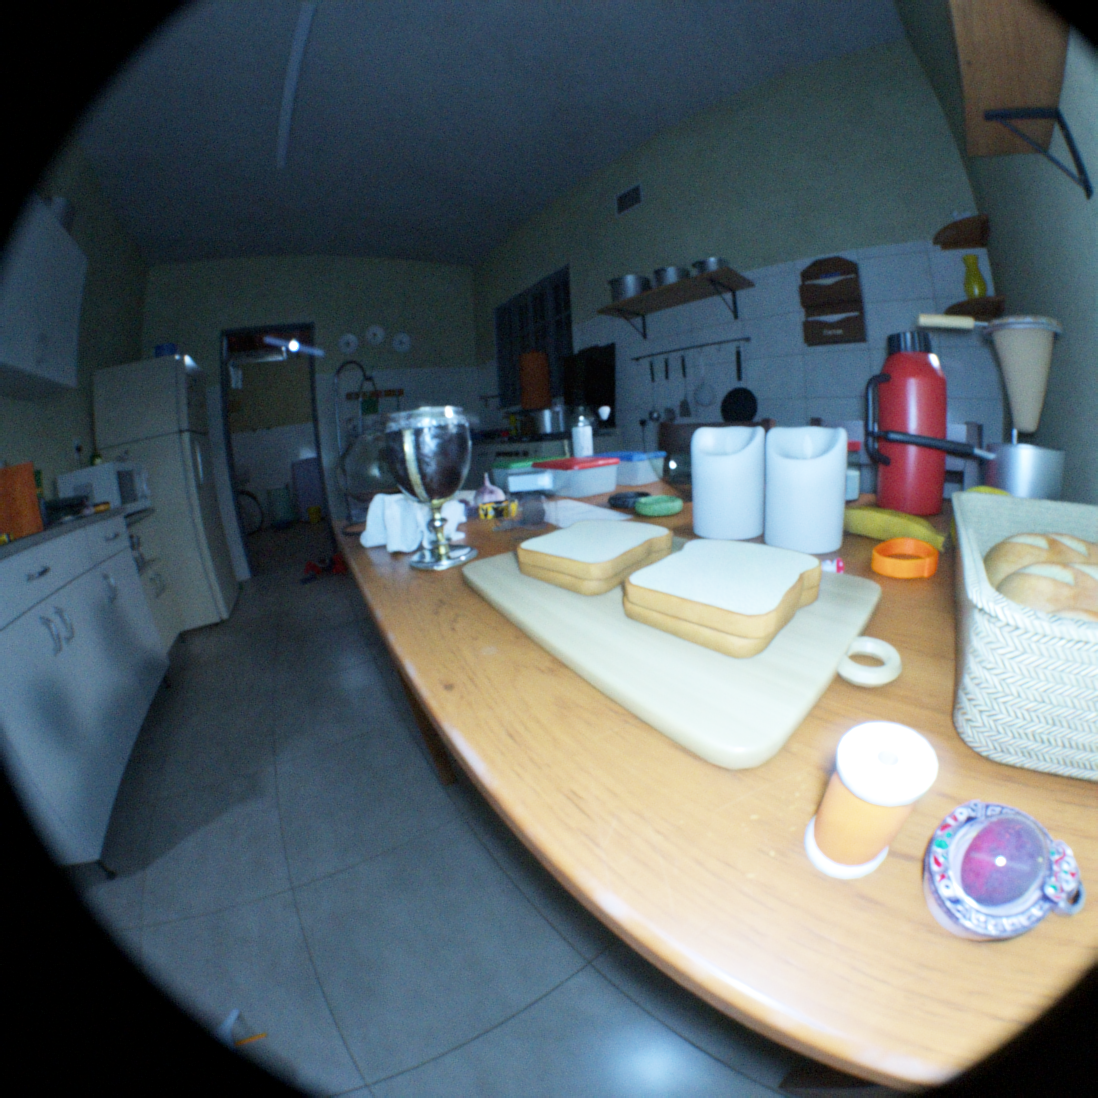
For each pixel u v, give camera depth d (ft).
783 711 0.465
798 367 5.058
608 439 7.277
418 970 1.072
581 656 0.656
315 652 4.706
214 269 5.766
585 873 0.294
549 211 8.181
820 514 1.150
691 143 5.128
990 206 2.036
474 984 1.062
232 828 1.596
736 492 1.360
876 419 4.405
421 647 0.764
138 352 4.602
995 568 0.641
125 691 1.839
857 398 4.537
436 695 0.603
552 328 9.143
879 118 2.937
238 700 3.265
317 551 10.239
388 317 9.836
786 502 1.201
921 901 0.176
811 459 1.130
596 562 0.894
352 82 2.846
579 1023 0.879
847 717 0.475
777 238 4.721
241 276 6.411
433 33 2.453
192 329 5.758
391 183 5.894
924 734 0.393
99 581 1.890
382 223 7.394
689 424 3.522
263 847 1.570
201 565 4.777
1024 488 0.985
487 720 0.546
